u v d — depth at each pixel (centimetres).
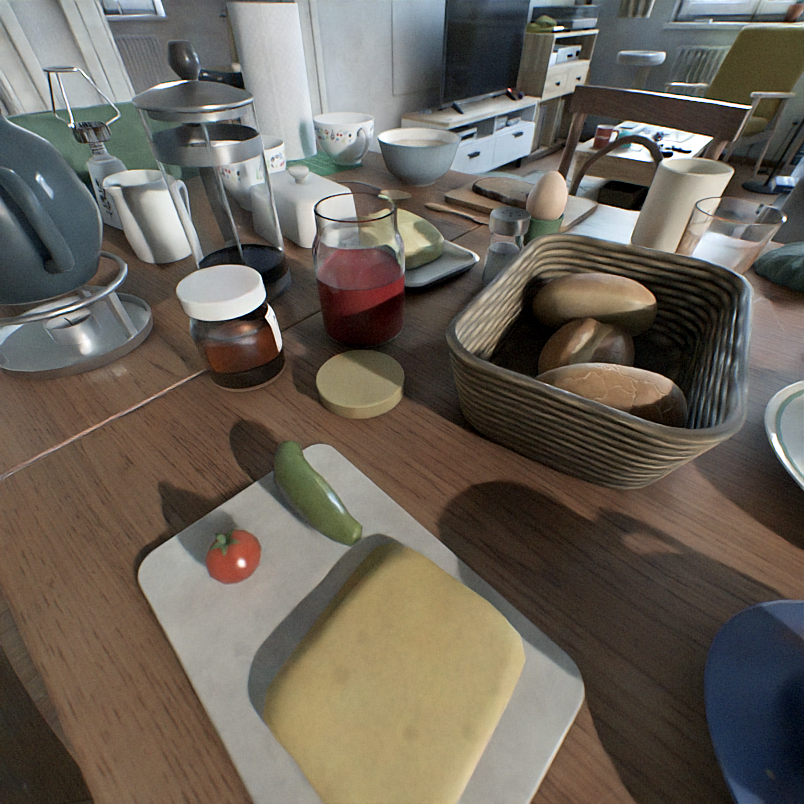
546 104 348.8
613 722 18.9
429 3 253.6
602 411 22.3
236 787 17.4
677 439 21.0
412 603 21.4
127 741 18.4
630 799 17.2
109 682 20.0
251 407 33.6
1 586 23.4
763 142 337.7
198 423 32.2
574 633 21.5
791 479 28.6
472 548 24.9
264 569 23.5
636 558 24.5
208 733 18.6
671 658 20.8
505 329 37.1
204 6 465.5
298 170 55.4
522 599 22.7
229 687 19.5
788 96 277.2
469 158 277.6
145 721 18.9
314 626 20.9
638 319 34.9
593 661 20.6
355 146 79.3
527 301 40.4
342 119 85.1
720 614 22.3
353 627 20.6
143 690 19.8
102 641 21.3
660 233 52.2
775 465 29.5
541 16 303.8
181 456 29.9
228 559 21.4
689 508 26.9
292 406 33.6
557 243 39.7
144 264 51.9
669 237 52.0
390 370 34.8
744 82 297.7
